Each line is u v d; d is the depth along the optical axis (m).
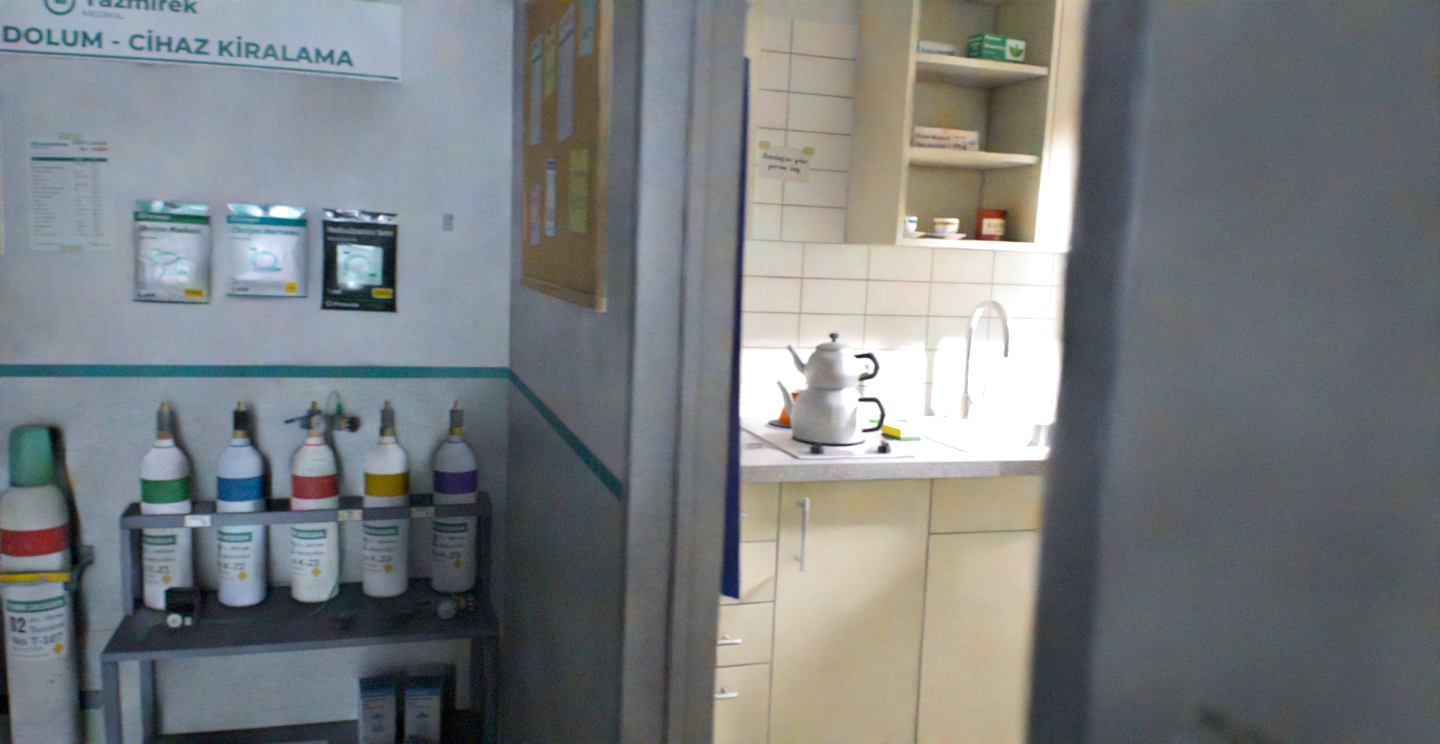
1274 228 0.391
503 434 2.713
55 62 2.288
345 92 2.488
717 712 2.368
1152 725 0.452
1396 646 0.342
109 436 2.427
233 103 2.416
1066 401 0.498
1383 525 0.347
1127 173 0.459
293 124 2.462
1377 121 0.349
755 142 2.488
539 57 2.078
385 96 2.517
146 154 2.373
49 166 2.312
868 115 2.795
